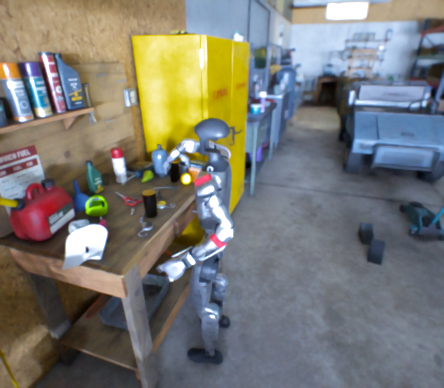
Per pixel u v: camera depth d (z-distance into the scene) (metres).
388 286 2.068
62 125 1.334
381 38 8.670
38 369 1.442
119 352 1.381
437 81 6.389
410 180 3.818
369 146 3.461
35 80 1.076
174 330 1.736
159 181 1.649
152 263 1.218
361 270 2.222
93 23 1.461
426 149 3.212
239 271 2.210
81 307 1.679
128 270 1.009
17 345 1.307
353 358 1.577
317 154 4.812
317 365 1.542
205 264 1.241
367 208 3.120
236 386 1.444
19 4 1.102
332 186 3.641
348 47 9.030
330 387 1.440
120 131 1.742
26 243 1.106
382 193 3.458
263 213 3.019
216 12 3.015
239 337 1.694
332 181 3.785
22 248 1.104
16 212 1.055
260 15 4.938
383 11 8.377
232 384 1.452
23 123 1.018
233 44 2.094
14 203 1.011
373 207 3.140
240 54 2.307
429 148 3.211
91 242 1.055
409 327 1.757
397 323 1.783
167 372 1.507
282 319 1.809
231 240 2.579
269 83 6.815
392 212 3.041
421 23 8.230
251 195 3.386
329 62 9.026
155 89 1.841
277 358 1.577
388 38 8.399
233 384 1.452
